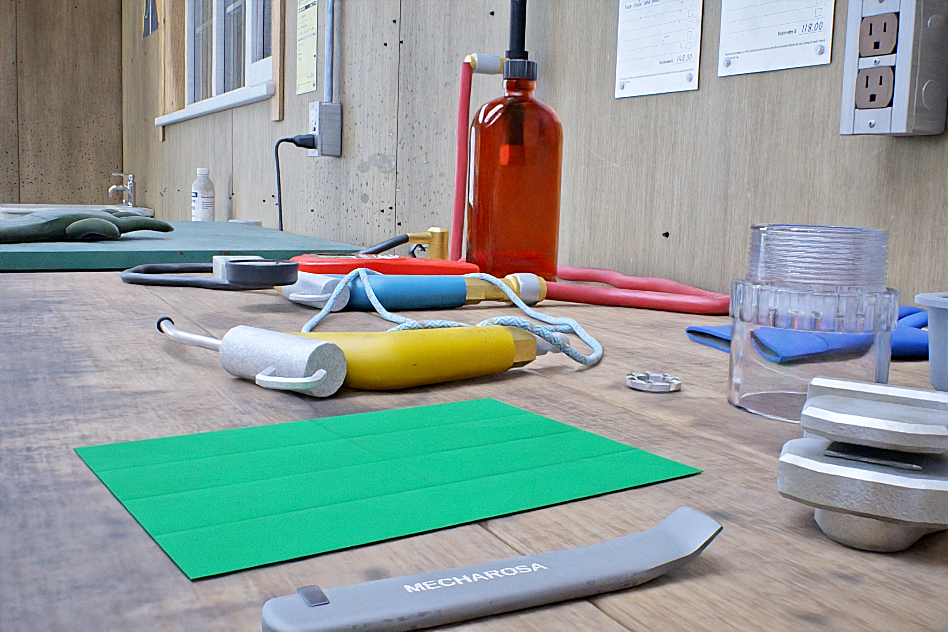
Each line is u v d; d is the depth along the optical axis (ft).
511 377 1.565
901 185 2.423
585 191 3.710
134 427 1.170
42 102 15.171
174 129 11.501
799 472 0.848
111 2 15.440
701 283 3.128
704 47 3.070
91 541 0.795
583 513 0.915
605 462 1.076
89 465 0.995
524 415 1.288
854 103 2.343
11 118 14.989
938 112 2.269
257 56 8.870
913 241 2.398
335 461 1.045
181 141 11.116
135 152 14.507
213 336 1.912
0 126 14.930
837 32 2.586
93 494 0.914
